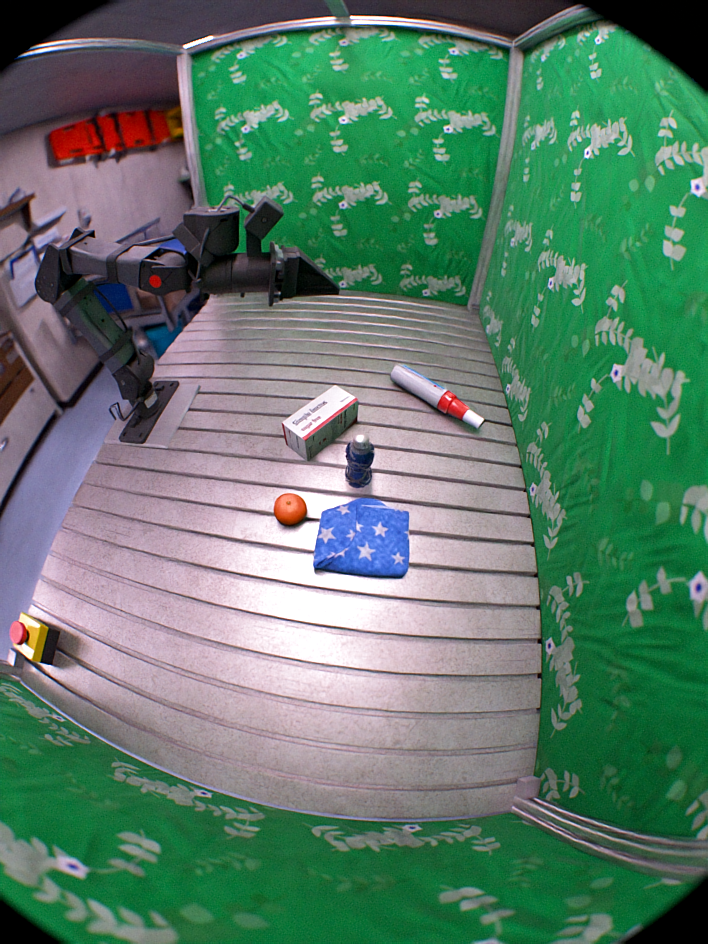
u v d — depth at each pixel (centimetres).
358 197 70.6
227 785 30.7
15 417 141.4
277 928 6.6
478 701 37.5
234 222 32.0
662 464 22.8
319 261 90.0
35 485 152.6
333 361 75.7
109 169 130.5
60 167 87.2
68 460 163.0
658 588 21.2
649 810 9.0
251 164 62.3
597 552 32.9
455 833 23.3
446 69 30.9
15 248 92.4
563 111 21.2
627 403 28.7
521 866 12.7
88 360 196.3
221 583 47.2
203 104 42.4
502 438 63.2
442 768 32.4
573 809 18.7
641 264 21.6
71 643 39.3
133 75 49.9
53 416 182.1
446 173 59.8
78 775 18.2
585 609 32.9
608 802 14.6
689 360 17.8
